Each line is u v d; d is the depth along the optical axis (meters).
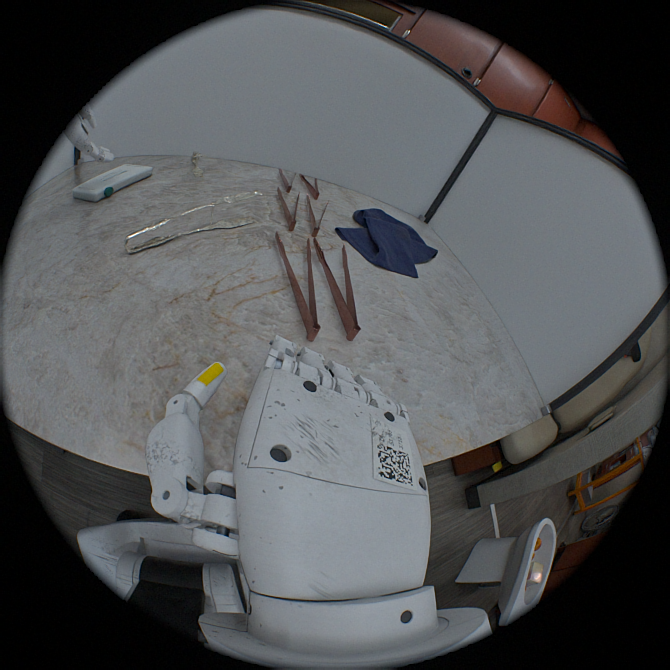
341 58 0.316
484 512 0.885
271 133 0.491
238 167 0.495
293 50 0.280
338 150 0.565
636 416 0.264
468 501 0.901
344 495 0.058
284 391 0.083
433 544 0.717
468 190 0.594
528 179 0.384
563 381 0.323
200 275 0.227
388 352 0.263
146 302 0.180
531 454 0.661
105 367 0.128
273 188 0.455
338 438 0.076
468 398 0.269
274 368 0.104
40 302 0.108
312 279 0.266
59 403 0.088
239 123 0.443
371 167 0.619
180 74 0.246
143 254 0.210
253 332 0.211
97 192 0.213
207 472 0.126
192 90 0.308
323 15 0.179
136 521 0.267
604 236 0.219
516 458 0.689
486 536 0.781
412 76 0.359
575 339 0.307
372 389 0.142
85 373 0.115
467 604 0.468
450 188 0.666
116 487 0.446
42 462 0.272
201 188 0.355
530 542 0.443
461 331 0.366
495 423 0.261
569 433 0.866
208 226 0.281
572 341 0.314
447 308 0.395
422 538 0.053
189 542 0.297
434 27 0.274
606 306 0.235
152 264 0.208
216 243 0.269
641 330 0.147
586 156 0.193
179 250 0.237
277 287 0.260
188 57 0.207
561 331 0.342
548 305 0.376
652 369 0.364
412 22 0.279
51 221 0.155
